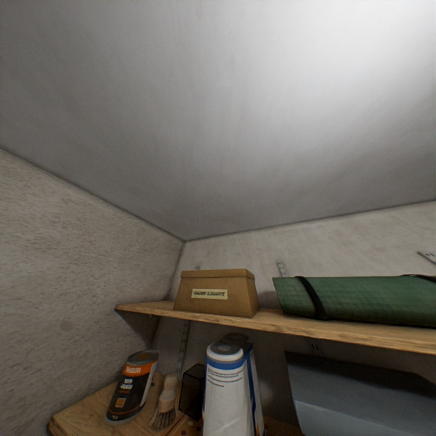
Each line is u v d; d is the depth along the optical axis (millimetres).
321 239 614
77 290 416
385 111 279
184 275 491
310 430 179
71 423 289
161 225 814
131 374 346
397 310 263
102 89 257
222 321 312
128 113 292
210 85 249
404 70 227
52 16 189
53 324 353
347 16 184
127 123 310
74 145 361
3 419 261
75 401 344
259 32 197
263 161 394
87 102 276
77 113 294
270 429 286
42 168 435
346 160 385
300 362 307
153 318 612
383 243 501
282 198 551
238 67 228
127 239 627
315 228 671
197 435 271
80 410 320
